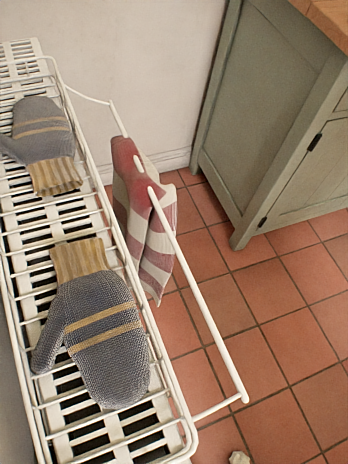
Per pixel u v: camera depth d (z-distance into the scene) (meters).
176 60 1.013
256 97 0.917
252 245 1.287
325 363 1.096
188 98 1.156
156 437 0.298
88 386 0.277
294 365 1.083
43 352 0.282
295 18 0.701
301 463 0.946
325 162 0.944
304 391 1.046
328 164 0.961
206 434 0.959
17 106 0.420
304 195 1.082
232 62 0.972
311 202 1.154
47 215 0.373
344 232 1.366
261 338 1.114
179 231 1.281
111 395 0.273
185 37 0.958
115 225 0.339
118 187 0.543
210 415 0.985
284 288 1.212
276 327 1.138
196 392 1.011
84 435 0.276
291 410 1.014
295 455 0.953
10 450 0.276
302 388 1.050
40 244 0.351
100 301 0.306
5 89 0.465
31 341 0.307
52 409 0.282
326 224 1.375
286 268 1.255
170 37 0.941
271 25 0.784
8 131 0.424
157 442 0.279
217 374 1.043
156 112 1.155
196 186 1.399
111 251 0.360
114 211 0.613
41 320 0.342
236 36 0.919
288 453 0.954
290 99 0.801
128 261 0.321
